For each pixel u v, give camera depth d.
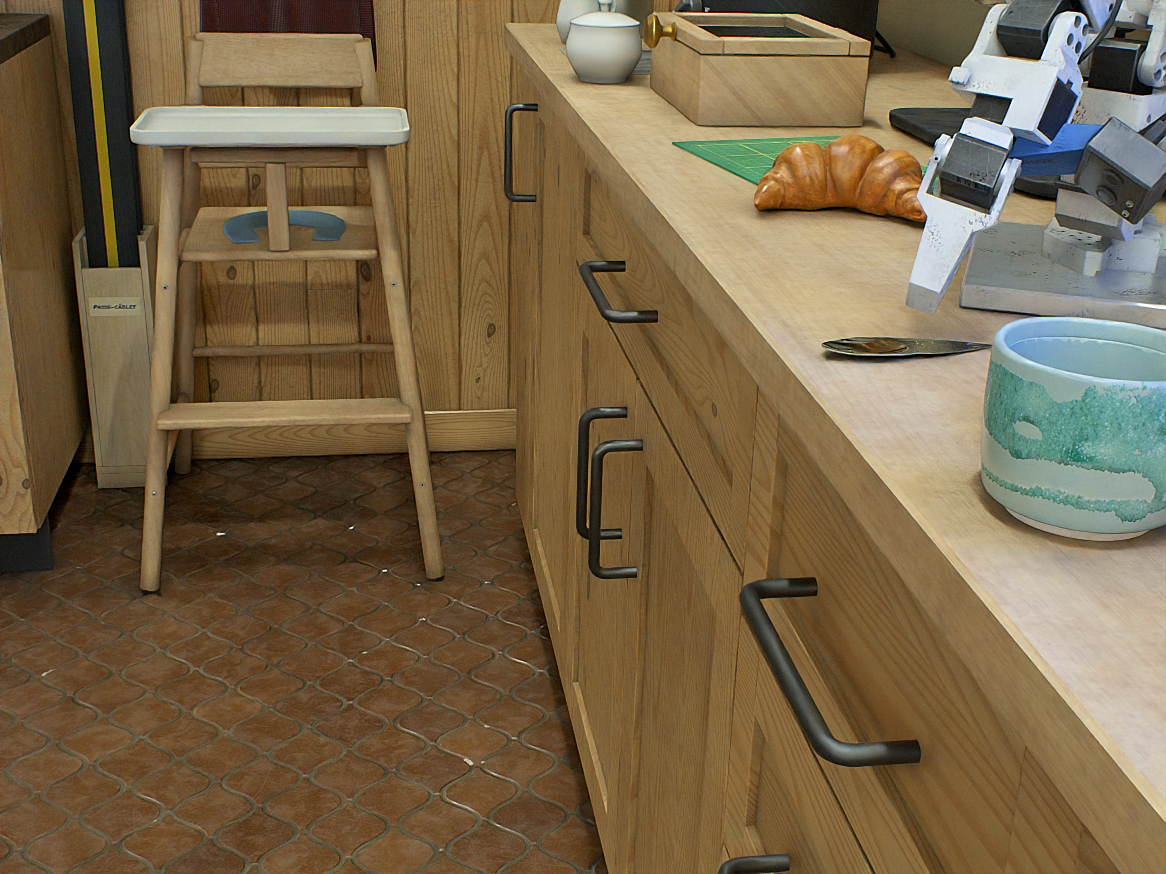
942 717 0.646
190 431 2.761
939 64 1.898
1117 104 0.829
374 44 2.546
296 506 2.683
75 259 2.560
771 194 1.053
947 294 0.881
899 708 0.699
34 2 2.507
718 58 1.383
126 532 2.560
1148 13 0.833
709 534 1.055
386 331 2.829
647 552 1.329
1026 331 0.595
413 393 2.338
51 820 1.803
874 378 0.733
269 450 2.882
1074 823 0.507
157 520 2.325
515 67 2.673
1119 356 0.600
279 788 1.878
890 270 0.929
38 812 1.816
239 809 1.835
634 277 1.365
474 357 2.877
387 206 2.259
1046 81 0.741
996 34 0.778
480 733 2.009
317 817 1.825
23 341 2.261
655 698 1.323
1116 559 0.549
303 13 2.519
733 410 1.005
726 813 1.027
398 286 2.292
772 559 0.902
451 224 2.768
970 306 0.851
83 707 2.039
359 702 2.073
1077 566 0.542
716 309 0.907
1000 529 0.571
